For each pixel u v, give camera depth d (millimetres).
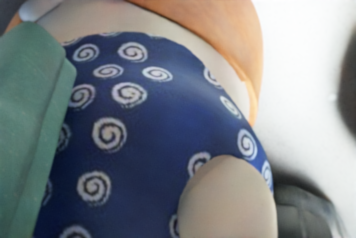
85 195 73
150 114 78
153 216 75
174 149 78
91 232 71
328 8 150
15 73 60
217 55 108
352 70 162
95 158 75
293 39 157
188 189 80
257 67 125
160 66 89
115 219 73
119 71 85
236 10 125
